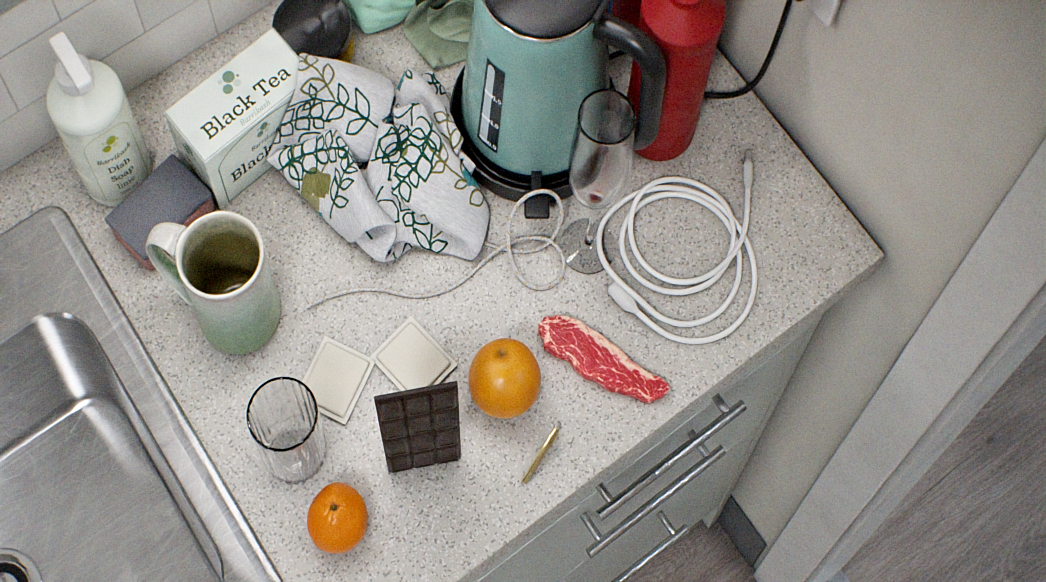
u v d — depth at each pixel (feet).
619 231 4.416
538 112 4.097
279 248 4.397
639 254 4.365
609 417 4.200
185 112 4.243
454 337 4.291
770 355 4.917
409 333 4.270
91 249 4.397
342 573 4.036
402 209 4.360
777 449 6.049
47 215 4.424
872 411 4.991
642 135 4.189
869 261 4.379
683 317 4.313
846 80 4.119
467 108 4.330
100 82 4.039
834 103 4.241
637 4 4.264
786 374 5.377
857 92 4.100
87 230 4.420
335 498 3.940
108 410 4.776
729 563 7.134
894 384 4.743
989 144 3.676
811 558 6.255
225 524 4.079
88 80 3.842
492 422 4.195
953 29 3.565
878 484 5.254
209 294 3.912
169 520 4.641
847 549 6.270
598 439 4.176
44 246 4.392
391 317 4.314
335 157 4.343
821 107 4.318
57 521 4.640
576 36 3.863
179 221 4.303
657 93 3.990
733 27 4.540
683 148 4.479
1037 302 3.840
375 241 4.314
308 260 4.382
